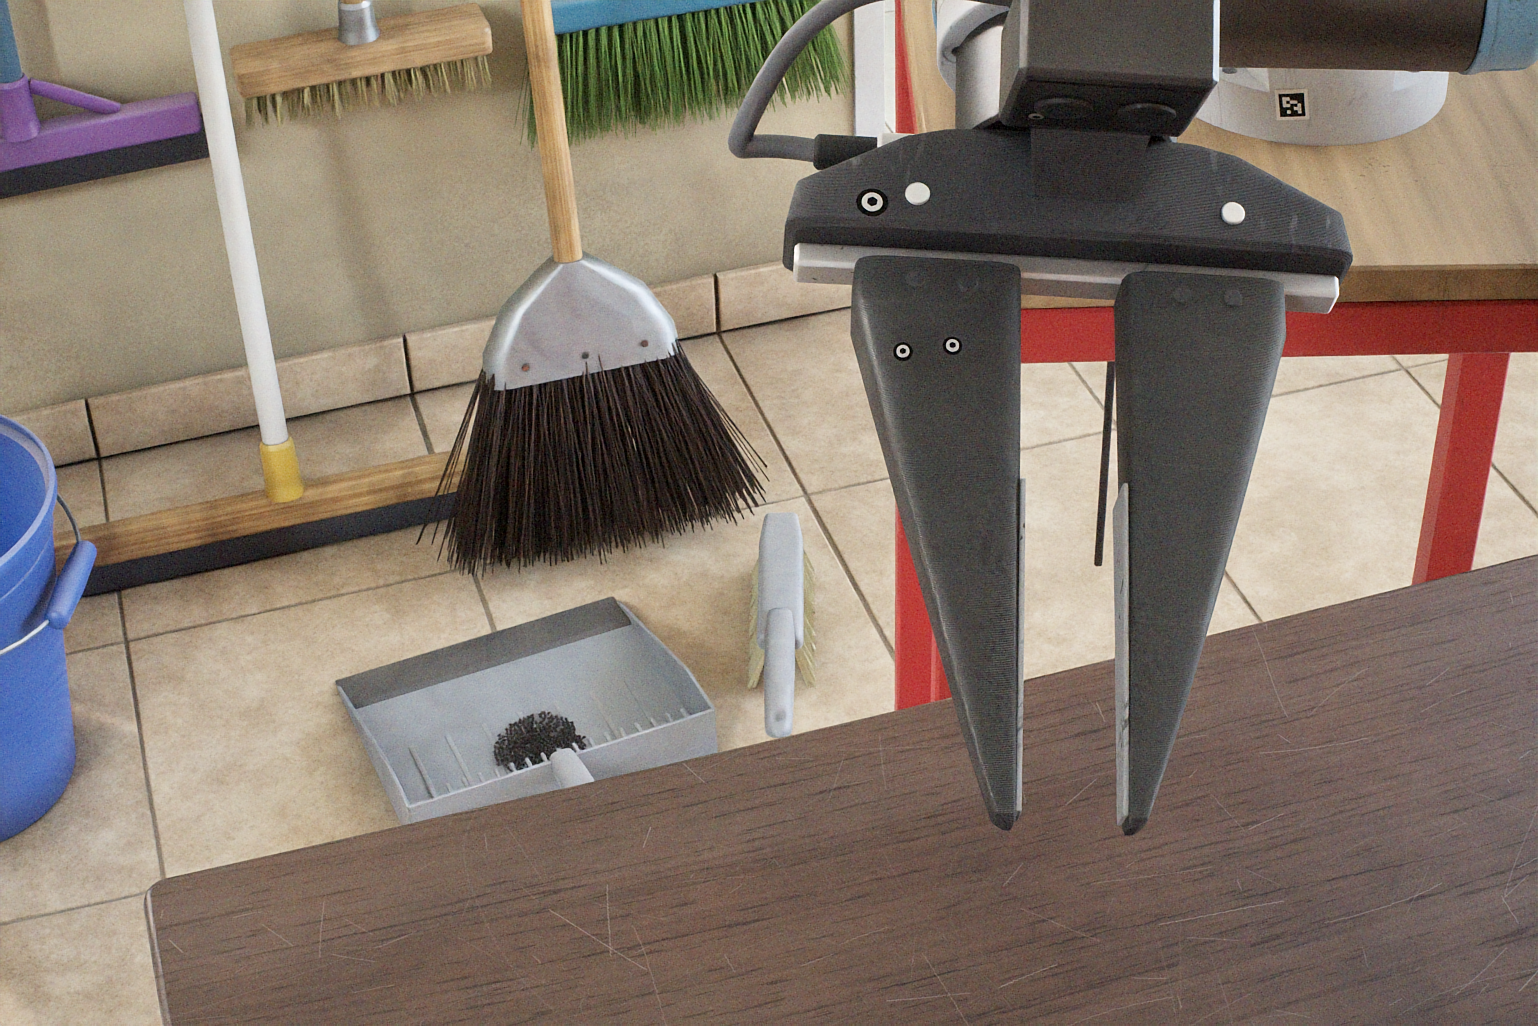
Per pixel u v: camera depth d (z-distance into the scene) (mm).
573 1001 627
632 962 637
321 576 2033
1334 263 553
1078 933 639
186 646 1966
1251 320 545
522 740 1849
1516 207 916
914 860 664
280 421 1997
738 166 2209
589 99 2035
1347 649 727
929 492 530
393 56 1950
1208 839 665
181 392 2161
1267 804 675
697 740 1822
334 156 2079
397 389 2230
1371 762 687
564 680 1910
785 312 2311
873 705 1881
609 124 2062
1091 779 686
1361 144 958
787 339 2296
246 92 1929
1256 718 704
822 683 1904
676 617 1974
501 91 2092
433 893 660
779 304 2303
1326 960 627
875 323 543
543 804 686
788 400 2215
